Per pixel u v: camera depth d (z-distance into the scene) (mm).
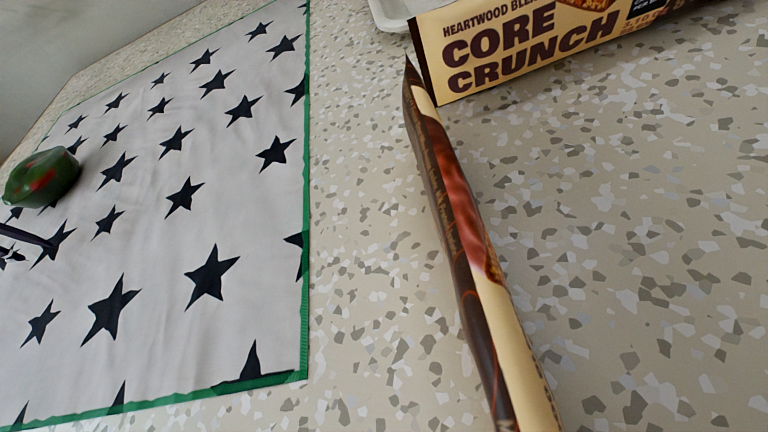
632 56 169
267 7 417
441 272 145
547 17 155
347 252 170
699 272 111
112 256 247
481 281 80
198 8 546
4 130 749
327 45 301
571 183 145
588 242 130
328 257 173
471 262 83
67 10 565
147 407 164
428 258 151
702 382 97
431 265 149
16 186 319
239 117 289
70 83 606
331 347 146
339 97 249
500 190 156
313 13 353
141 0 567
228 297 183
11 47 603
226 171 251
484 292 78
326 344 148
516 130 171
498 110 183
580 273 125
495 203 154
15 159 480
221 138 281
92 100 489
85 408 178
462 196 96
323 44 305
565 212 139
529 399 65
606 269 122
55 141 450
